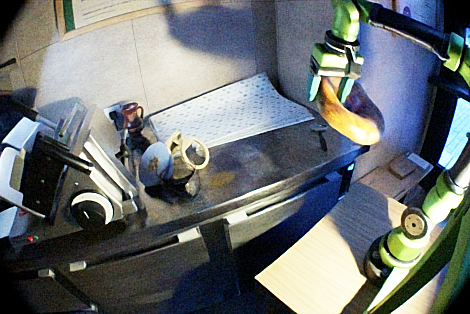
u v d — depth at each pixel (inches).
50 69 30.42
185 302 34.89
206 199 25.63
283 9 41.03
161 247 27.28
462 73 8.18
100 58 34.51
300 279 20.97
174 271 28.96
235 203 25.74
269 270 22.37
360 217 26.70
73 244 19.90
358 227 25.44
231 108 44.74
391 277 15.78
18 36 23.42
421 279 8.05
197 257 29.30
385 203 27.89
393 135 49.19
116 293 26.73
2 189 14.51
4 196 14.24
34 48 26.64
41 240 18.15
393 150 52.99
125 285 26.57
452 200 11.24
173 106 45.53
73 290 24.29
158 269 27.45
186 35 39.49
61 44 29.40
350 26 12.85
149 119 42.46
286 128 37.90
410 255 15.60
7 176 16.21
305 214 35.12
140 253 26.39
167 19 36.39
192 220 24.30
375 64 34.66
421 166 49.52
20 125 23.51
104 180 20.46
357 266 20.97
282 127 38.28
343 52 14.48
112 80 37.58
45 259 18.06
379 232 24.13
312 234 25.72
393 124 46.78
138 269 25.96
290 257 23.46
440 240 6.99
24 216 19.08
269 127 38.14
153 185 26.36
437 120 53.40
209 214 24.91
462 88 39.52
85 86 35.54
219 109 44.50
